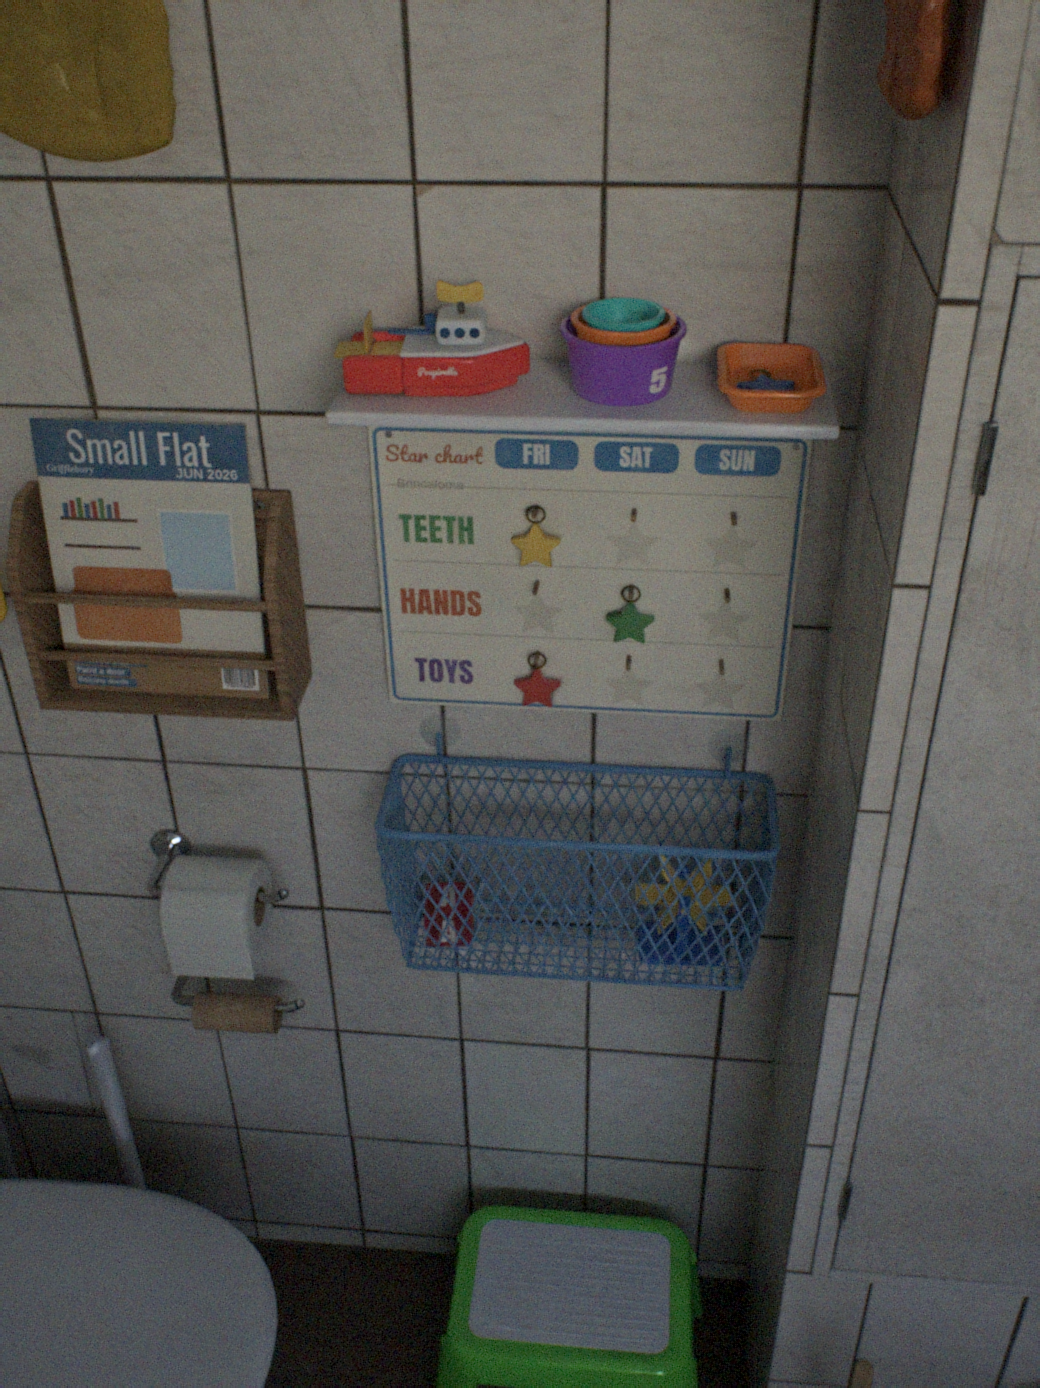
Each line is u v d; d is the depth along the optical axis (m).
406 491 1.276
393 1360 1.831
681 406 1.105
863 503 1.138
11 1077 1.840
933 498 0.936
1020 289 0.848
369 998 1.679
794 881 1.503
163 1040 1.764
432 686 1.396
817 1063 1.257
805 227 1.117
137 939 1.666
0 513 1.351
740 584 1.293
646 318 1.123
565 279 1.162
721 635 1.326
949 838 1.090
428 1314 1.885
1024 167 0.813
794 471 1.223
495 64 1.074
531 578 1.313
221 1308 1.415
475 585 1.324
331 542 1.329
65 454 1.275
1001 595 0.966
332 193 1.143
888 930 1.150
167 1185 1.937
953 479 0.922
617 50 1.059
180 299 1.208
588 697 1.383
